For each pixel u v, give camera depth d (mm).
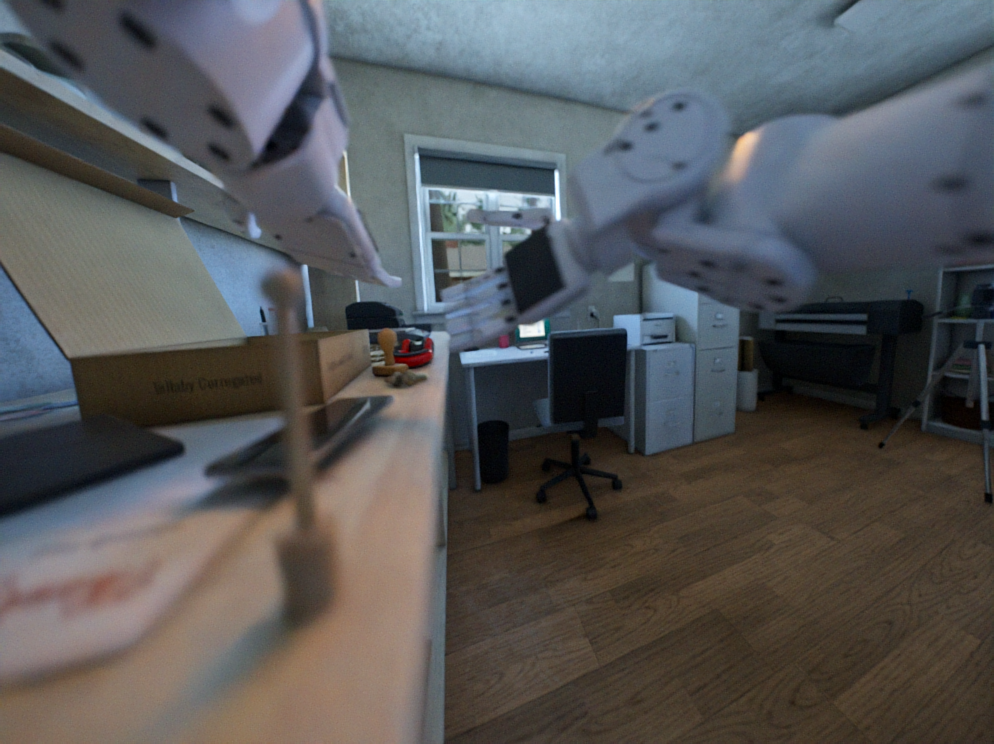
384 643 85
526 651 861
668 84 2113
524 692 764
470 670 819
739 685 748
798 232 155
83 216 315
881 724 647
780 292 175
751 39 1755
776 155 170
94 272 303
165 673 77
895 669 745
